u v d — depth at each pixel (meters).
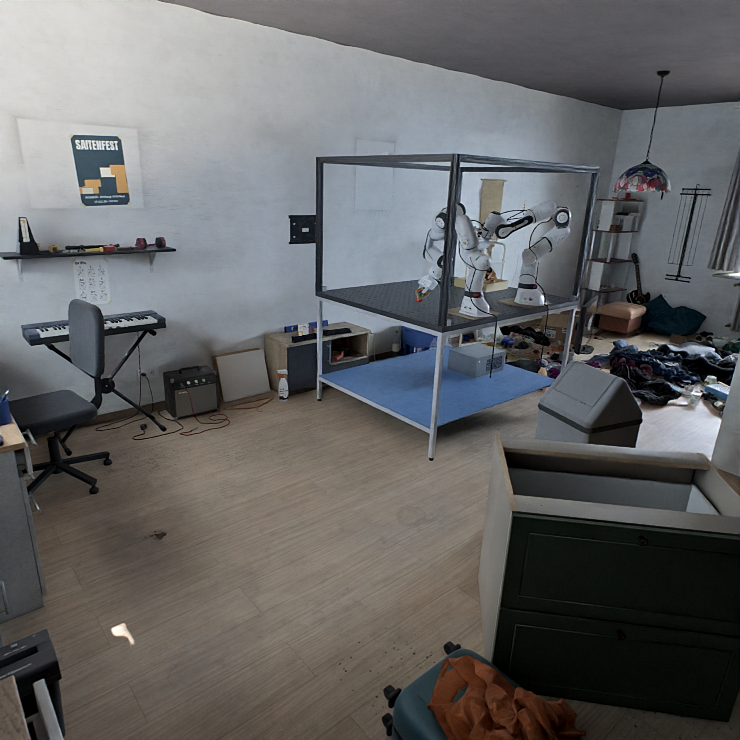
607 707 1.875
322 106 4.363
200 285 4.109
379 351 5.519
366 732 1.760
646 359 5.384
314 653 2.048
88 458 3.225
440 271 3.796
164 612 2.216
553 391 2.796
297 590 2.361
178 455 3.473
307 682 1.928
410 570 2.509
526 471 2.184
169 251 3.673
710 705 1.818
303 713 1.815
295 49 4.090
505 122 5.810
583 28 3.699
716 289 6.780
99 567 2.457
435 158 3.028
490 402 3.905
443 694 1.649
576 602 1.766
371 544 2.680
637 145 7.175
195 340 4.202
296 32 4.051
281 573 2.460
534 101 6.023
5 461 1.985
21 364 3.481
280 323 4.661
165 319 3.641
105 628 2.127
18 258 3.130
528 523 1.695
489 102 5.572
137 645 2.055
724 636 1.729
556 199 6.799
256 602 2.286
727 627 1.715
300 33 4.075
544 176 6.511
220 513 2.886
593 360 5.678
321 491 3.125
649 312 6.995
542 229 6.779
